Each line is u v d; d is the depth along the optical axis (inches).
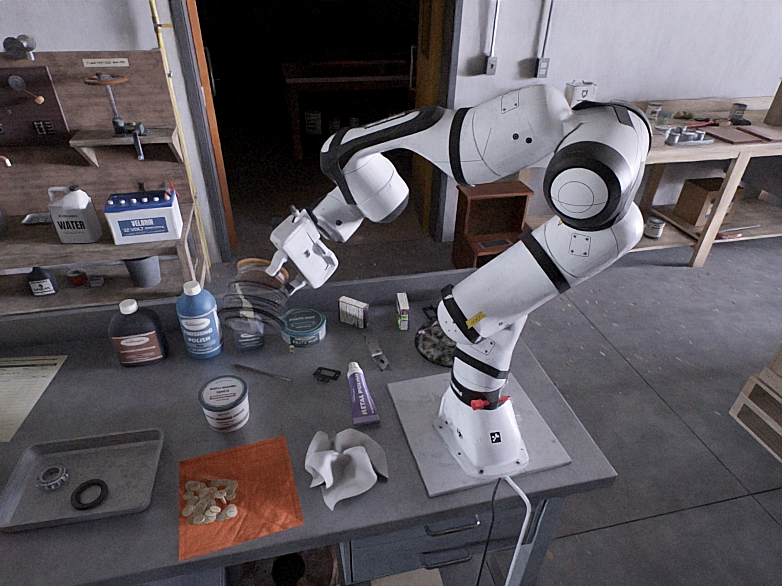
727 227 142.70
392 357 51.05
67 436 41.94
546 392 47.27
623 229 26.48
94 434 42.16
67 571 32.76
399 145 30.37
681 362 103.65
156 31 100.16
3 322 49.34
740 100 141.06
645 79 132.24
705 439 86.82
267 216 158.83
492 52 118.22
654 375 100.20
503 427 38.99
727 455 84.05
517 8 115.30
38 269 103.54
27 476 38.37
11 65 91.25
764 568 68.30
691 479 79.98
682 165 150.45
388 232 150.98
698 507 75.85
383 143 30.83
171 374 48.39
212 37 321.58
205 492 37.16
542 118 25.09
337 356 51.03
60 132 98.62
